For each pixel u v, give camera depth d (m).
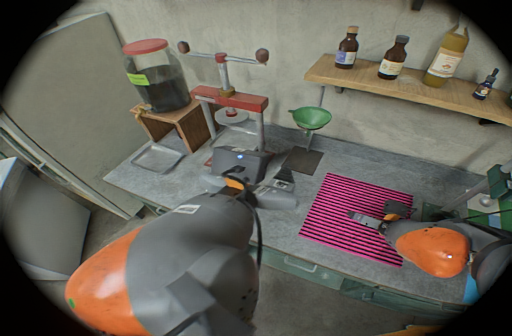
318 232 0.785
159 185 0.943
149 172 0.995
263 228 0.802
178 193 0.913
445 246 0.426
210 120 0.868
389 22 0.560
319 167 0.998
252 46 0.788
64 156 0.987
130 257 0.175
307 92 0.868
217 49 0.853
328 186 0.923
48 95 0.818
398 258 0.709
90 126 1.051
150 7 0.783
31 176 1.179
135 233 0.211
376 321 1.191
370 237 0.766
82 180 1.123
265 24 0.701
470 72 0.573
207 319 0.131
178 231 0.208
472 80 0.588
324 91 0.835
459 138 0.762
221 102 0.728
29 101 0.758
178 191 0.920
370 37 0.616
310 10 0.614
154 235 0.199
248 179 0.286
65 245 1.314
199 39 0.841
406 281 0.655
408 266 0.689
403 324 1.140
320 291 1.336
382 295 0.900
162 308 0.151
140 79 0.760
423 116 0.756
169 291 0.157
